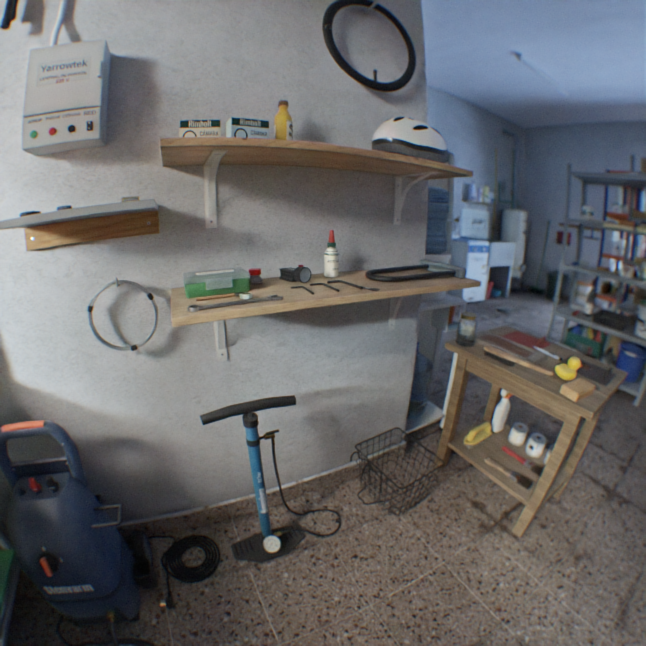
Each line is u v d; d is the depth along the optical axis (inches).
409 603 28.61
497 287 177.89
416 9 31.57
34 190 21.83
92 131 20.52
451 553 34.82
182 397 34.40
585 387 28.27
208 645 23.17
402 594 29.94
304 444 44.19
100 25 19.02
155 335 31.24
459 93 138.10
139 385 31.80
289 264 35.56
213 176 27.22
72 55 17.18
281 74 28.49
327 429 45.20
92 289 27.11
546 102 122.84
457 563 33.12
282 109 27.34
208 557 34.53
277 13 25.72
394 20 29.66
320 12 27.38
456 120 146.80
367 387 46.11
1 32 14.26
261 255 33.87
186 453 36.52
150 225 27.44
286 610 28.48
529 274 195.81
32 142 18.30
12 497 19.80
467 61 101.86
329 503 45.46
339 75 31.01
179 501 38.00
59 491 22.15
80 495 23.68
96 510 24.57
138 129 24.66
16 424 21.82
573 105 115.63
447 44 91.28
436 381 82.32
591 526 32.81
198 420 36.04
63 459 24.33
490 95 132.65
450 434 48.50
